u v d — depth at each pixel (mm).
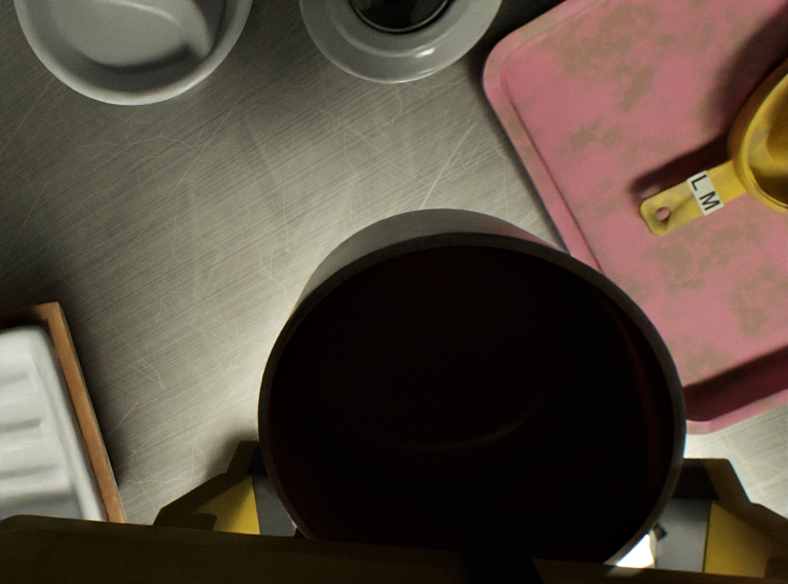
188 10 322
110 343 384
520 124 307
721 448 342
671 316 329
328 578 140
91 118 356
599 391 201
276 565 145
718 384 332
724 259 319
